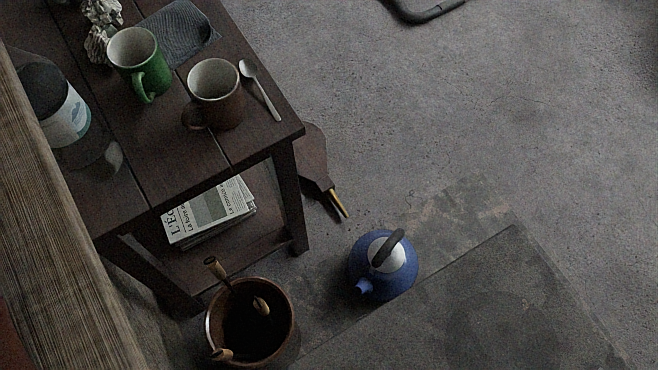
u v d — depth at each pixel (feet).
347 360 2.590
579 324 2.650
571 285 4.981
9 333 0.880
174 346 4.327
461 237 5.174
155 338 3.878
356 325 2.657
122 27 3.190
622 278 5.016
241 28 6.213
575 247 5.138
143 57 3.007
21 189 1.060
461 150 5.562
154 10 3.239
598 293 4.961
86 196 2.758
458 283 2.735
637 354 4.745
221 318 4.008
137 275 3.472
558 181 5.414
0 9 3.251
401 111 5.754
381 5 6.333
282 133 2.896
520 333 2.629
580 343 2.614
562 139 5.604
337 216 5.283
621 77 5.904
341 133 5.654
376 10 6.304
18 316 0.962
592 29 6.169
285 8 6.326
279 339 4.475
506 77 5.916
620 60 5.994
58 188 1.065
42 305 0.969
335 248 5.152
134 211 2.723
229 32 3.169
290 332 3.719
